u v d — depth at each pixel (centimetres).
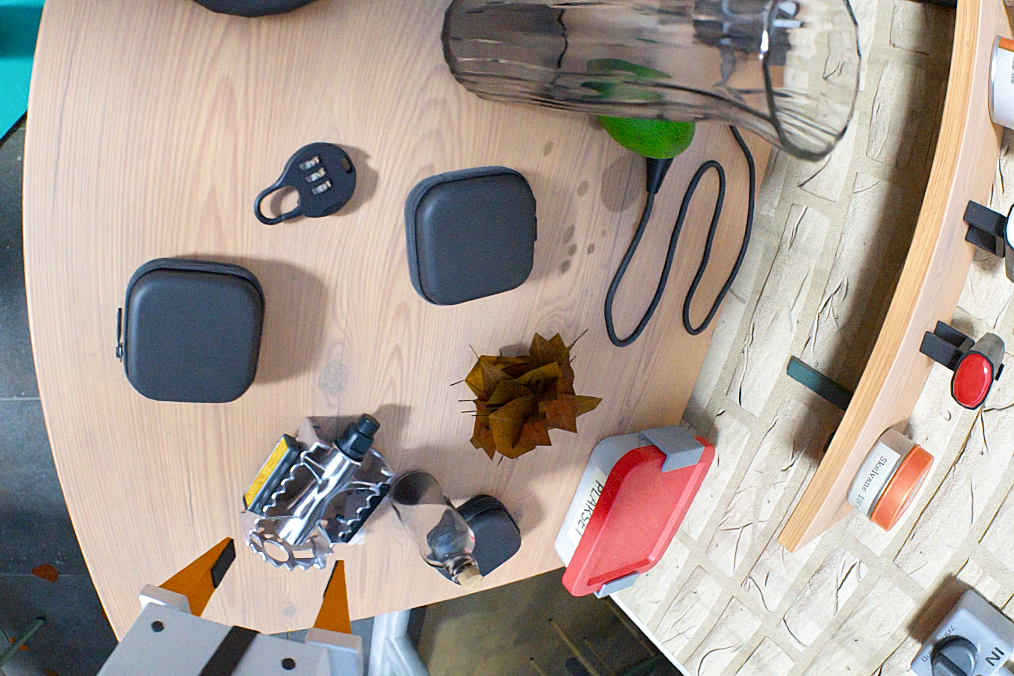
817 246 45.0
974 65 20.0
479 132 31.7
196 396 26.4
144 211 23.8
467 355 38.5
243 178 26.0
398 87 28.0
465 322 37.2
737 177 45.0
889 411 30.9
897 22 34.3
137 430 28.2
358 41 25.7
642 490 48.1
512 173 31.5
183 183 24.4
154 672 15.8
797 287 47.1
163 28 20.2
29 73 66.2
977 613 26.7
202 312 24.8
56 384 24.3
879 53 36.8
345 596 24.9
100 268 23.6
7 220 76.0
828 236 44.2
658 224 42.4
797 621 45.0
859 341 41.9
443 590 49.4
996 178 29.3
